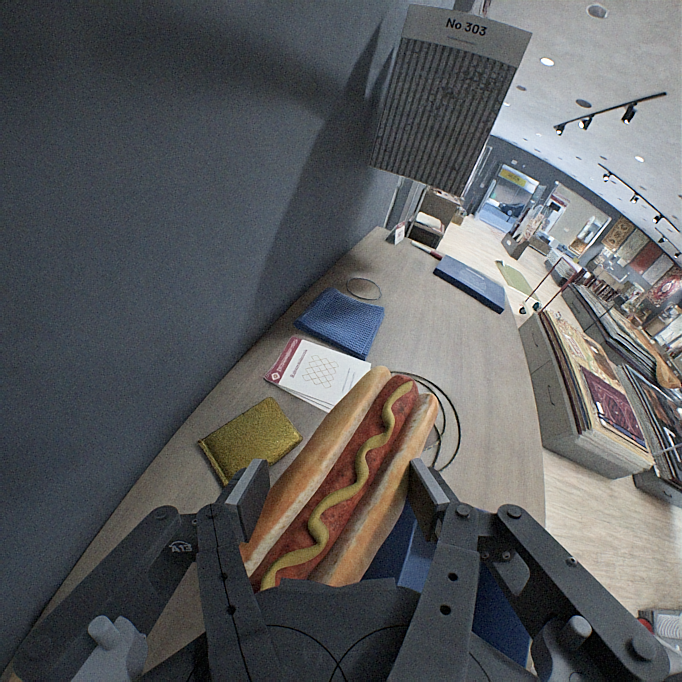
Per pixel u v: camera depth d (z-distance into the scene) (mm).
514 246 4277
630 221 4054
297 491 90
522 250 4150
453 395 368
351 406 118
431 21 153
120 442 165
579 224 5257
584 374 1230
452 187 336
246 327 324
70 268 85
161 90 74
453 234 4213
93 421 131
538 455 307
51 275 76
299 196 282
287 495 89
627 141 1296
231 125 132
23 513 71
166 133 95
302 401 315
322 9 103
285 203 262
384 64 246
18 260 56
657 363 1861
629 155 1518
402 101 265
